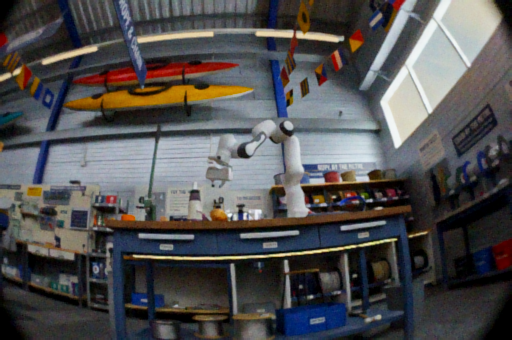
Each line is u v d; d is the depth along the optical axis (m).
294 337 1.258
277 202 3.961
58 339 1.107
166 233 1.334
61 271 3.122
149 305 1.677
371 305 2.906
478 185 2.360
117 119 4.753
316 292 3.218
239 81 5.302
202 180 4.371
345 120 4.889
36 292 2.889
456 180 2.486
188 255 1.315
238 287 3.532
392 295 1.619
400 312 1.291
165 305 3.262
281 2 5.315
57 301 2.728
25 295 2.243
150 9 5.130
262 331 1.268
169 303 3.315
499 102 1.887
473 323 0.869
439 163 3.161
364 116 5.191
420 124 3.617
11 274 2.632
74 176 4.189
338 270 3.228
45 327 1.255
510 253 1.372
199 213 1.476
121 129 4.475
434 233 3.252
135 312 3.145
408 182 4.028
